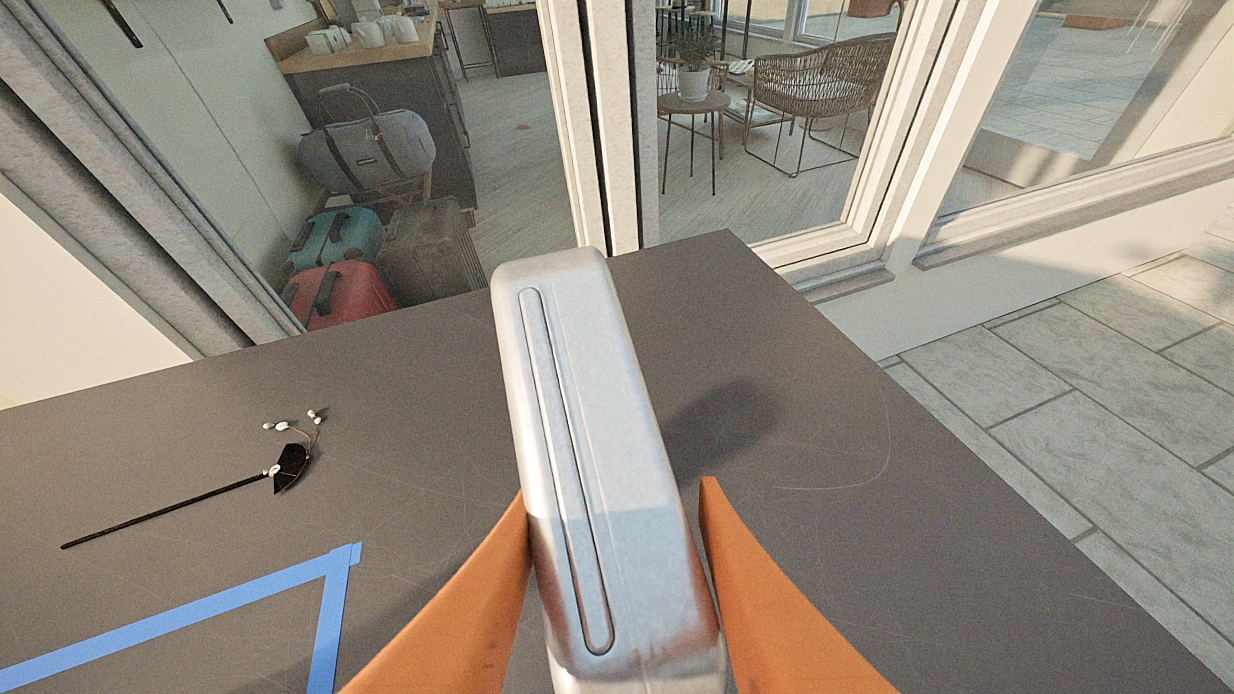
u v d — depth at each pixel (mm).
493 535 75
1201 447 1145
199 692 256
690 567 77
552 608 73
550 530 78
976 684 238
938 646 252
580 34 564
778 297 511
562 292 102
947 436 358
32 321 522
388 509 338
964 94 824
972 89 823
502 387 429
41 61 423
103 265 530
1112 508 1040
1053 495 1074
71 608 295
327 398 431
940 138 877
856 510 316
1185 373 1333
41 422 428
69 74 443
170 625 284
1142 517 1020
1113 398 1280
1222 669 803
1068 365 1386
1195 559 946
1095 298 1623
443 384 436
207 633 279
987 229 1186
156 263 550
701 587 76
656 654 71
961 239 1156
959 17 739
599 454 85
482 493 344
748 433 371
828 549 297
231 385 453
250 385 451
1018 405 1282
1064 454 1154
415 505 339
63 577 311
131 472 377
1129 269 1745
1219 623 857
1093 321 1531
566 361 94
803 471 342
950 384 1356
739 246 603
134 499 357
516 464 362
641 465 85
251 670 263
